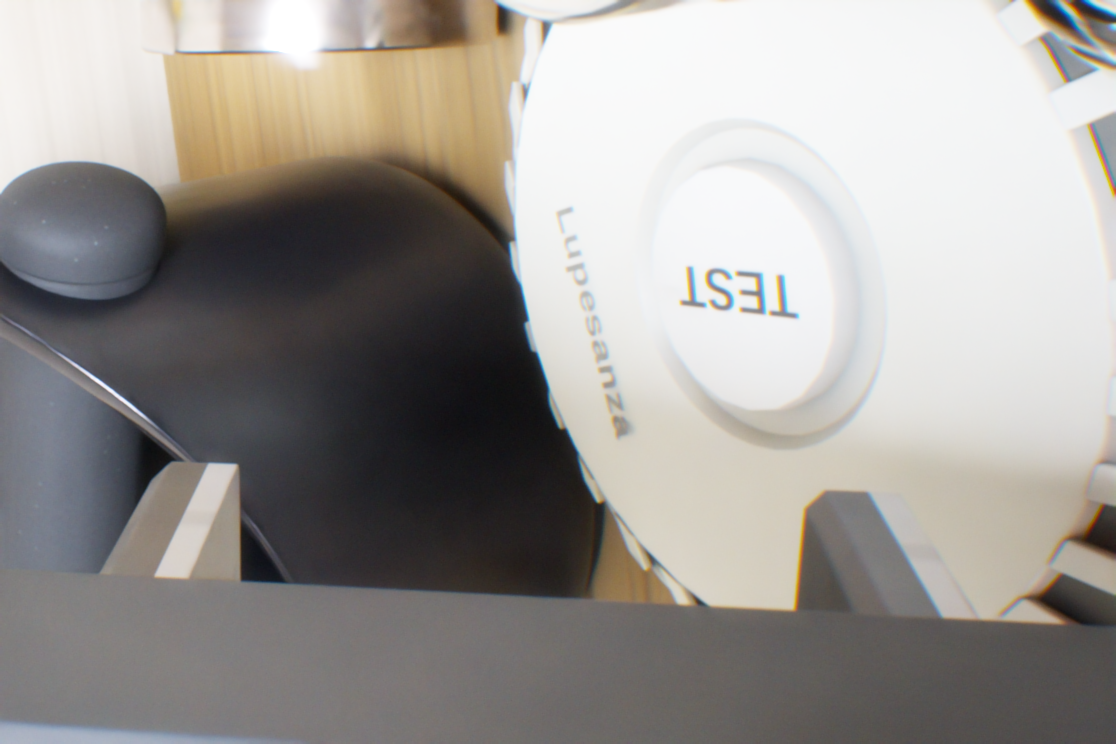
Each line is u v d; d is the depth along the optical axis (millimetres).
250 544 408
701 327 240
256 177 342
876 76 213
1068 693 129
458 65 347
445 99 353
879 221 216
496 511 313
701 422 248
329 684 133
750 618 139
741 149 234
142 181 309
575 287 265
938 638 136
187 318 302
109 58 451
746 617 140
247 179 341
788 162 228
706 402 247
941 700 128
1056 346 200
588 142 257
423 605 143
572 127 259
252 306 307
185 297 305
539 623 140
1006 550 212
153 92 457
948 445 215
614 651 136
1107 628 136
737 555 249
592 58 253
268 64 403
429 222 329
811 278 223
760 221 228
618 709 129
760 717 127
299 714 129
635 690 131
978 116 203
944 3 204
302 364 304
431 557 308
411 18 303
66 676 135
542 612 141
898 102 211
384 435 305
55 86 446
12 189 305
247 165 419
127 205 301
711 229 235
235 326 304
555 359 273
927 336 214
